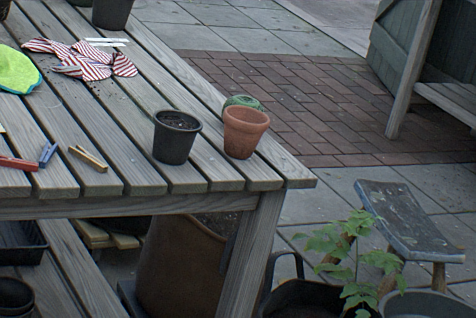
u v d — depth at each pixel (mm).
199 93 1708
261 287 2139
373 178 3521
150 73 1754
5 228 2107
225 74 4355
